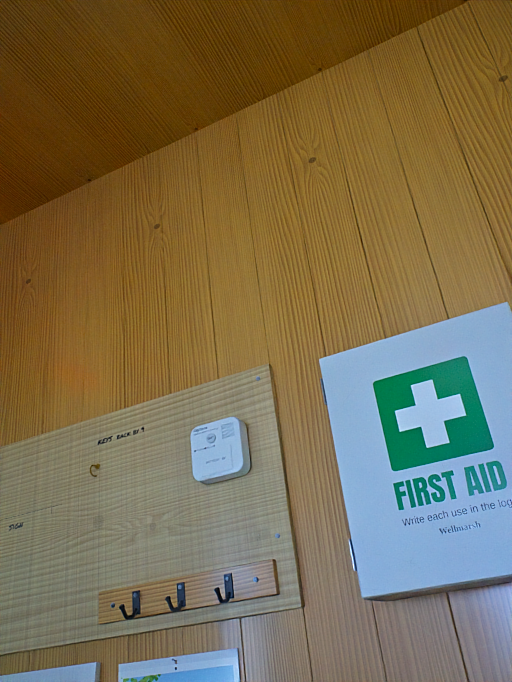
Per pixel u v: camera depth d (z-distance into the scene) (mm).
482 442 994
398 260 1346
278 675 1118
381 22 1573
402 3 1533
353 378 1140
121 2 1449
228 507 1274
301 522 1212
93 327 1690
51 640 1338
